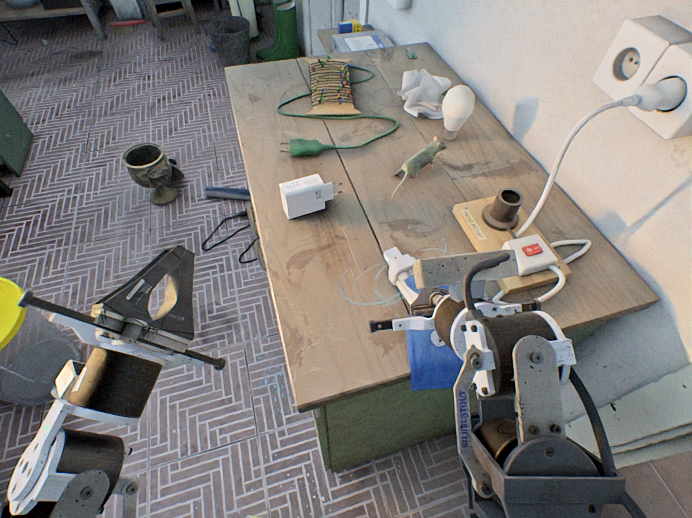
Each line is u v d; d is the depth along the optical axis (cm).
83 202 186.2
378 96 87.5
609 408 69.9
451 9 91.3
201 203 187.3
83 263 164.6
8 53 271.8
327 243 61.3
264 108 83.7
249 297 156.1
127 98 240.8
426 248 61.1
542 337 24.6
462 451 24.2
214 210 184.7
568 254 60.9
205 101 240.5
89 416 28.3
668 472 120.9
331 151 75.3
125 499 29.4
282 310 53.9
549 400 23.9
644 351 61.6
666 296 56.0
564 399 83.4
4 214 180.5
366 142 76.3
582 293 56.6
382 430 86.0
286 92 87.7
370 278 57.5
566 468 22.9
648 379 62.0
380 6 130.3
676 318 55.3
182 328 35.2
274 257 59.5
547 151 72.0
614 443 70.7
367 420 72.8
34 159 204.4
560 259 58.1
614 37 54.8
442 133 79.5
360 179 70.6
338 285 56.6
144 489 115.4
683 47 43.3
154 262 36.0
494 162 74.2
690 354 54.5
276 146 75.9
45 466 26.2
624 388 67.1
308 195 61.2
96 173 198.8
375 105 85.2
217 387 134.1
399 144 77.0
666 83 44.2
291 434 125.4
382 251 60.8
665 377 57.8
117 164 203.3
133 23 290.6
